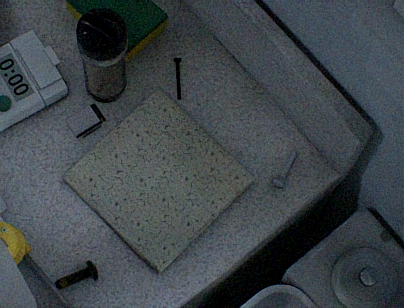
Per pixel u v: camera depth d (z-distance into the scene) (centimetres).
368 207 105.1
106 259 93.6
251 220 95.6
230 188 95.4
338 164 96.0
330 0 82.9
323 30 87.6
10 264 73.7
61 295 91.2
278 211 96.1
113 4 99.4
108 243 94.2
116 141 96.9
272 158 97.8
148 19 99.0
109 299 92.4
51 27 101.4
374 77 81.2
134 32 98.4
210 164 96.4
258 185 96.8
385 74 79.3
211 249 94.5
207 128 98.5
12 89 96.9
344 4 81.3
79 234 94.3
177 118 97.9
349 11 81.4
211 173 96.0
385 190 98.5
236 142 98.2
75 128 96.8
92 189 95.1
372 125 91.6
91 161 96.0
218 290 105.1
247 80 100.5
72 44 100.9
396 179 94.6
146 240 93.5
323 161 98.0
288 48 90.8
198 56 101.1
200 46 101.5
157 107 98.1
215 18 98.4
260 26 91.4
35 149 96.9
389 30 70.7
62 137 97.5
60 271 93.0
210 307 112.5
